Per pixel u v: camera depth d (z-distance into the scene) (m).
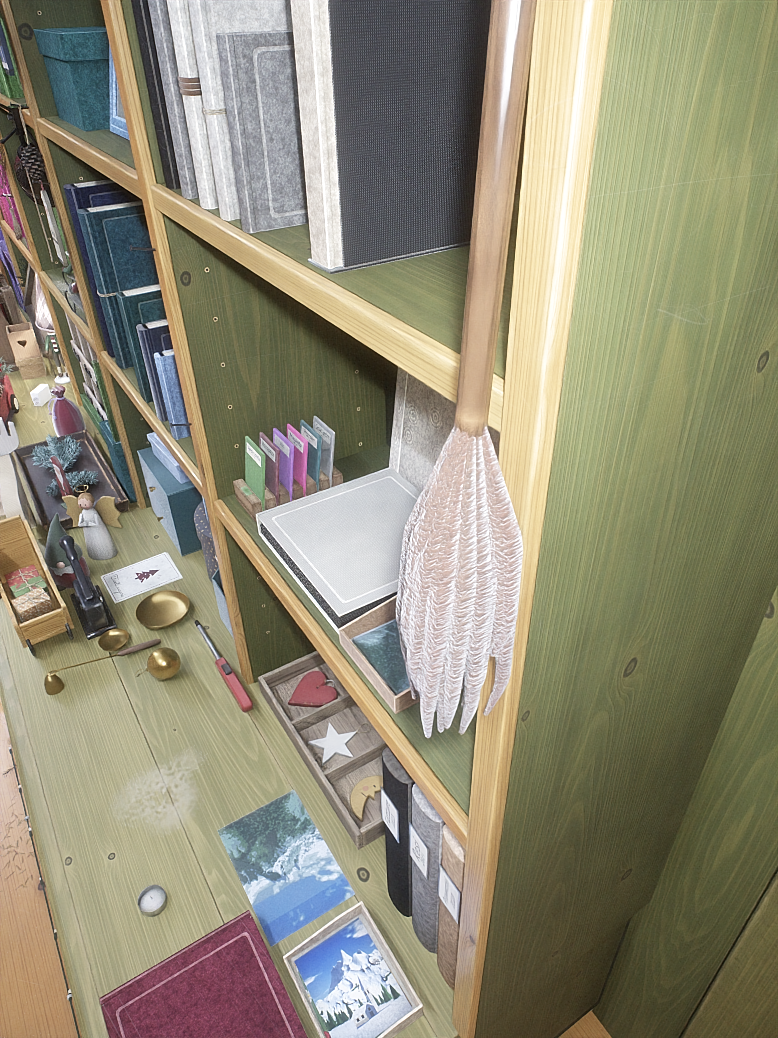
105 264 1.357
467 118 0.553
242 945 0.941
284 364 1.038
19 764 1.212
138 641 1.433
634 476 0.439
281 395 1.061
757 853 0.796
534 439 0.374
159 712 1.291
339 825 1.111
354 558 0.918
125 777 1.186
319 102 0.493
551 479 0.396
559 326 0.339
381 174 0.538
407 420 1.039
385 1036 0.869
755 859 0.802
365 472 1.146
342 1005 0.908
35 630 1.367
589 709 0.575
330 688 1.304
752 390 0.463
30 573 1.474
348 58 0.484
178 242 0.876
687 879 0.920
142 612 1.489
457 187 0.578
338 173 0.521
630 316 0.363
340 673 0.820
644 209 0.331
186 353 0.951
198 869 1.060
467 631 0.401
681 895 0.942
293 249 0.614
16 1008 1.310
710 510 0.515
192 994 0.896
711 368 0.425
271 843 1.088
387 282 0.541
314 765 1.151
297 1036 0.859
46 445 1.999
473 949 0.730
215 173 0.673
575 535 0.437
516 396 0.375
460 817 0.669
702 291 0.384
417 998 0.893
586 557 0.457
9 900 1.466
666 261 0.357
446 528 0.372
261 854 1.075
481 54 0.533
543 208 0.315
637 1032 1.169
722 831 0.833
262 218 0.654
